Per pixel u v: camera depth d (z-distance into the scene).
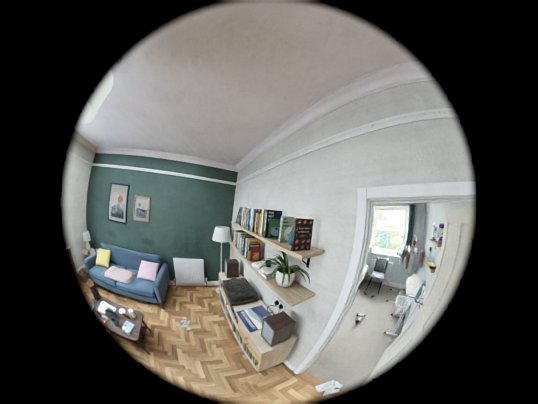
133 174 1.463
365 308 1.374
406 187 0.326
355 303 1.643
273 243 0.833
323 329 0.508
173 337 0.587
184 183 2.103
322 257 0.711
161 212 1.838
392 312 0.874
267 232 0.993
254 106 0.901
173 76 0.403
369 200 0.517
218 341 0.844
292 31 0.184
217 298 1.868
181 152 1.853
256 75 0.560
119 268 0.865
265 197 1.460
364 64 0.254
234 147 1.743
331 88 0.574
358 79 0.395
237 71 0.514
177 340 0.572
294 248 0.682
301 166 0.996
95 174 0.740
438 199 0.179
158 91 0.482
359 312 1.325
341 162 0.676
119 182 1.255
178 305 1.290
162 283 1.233
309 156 0.925
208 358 0.486
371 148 0.497
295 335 0.646
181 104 0.750
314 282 0.714
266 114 1.006
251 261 1.213
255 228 1.152
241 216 1.531
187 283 1.973
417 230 1.533
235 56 0.381
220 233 2.111
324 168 0.792
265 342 0.566
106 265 0.629
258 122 1.139
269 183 1.421
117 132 0.686
